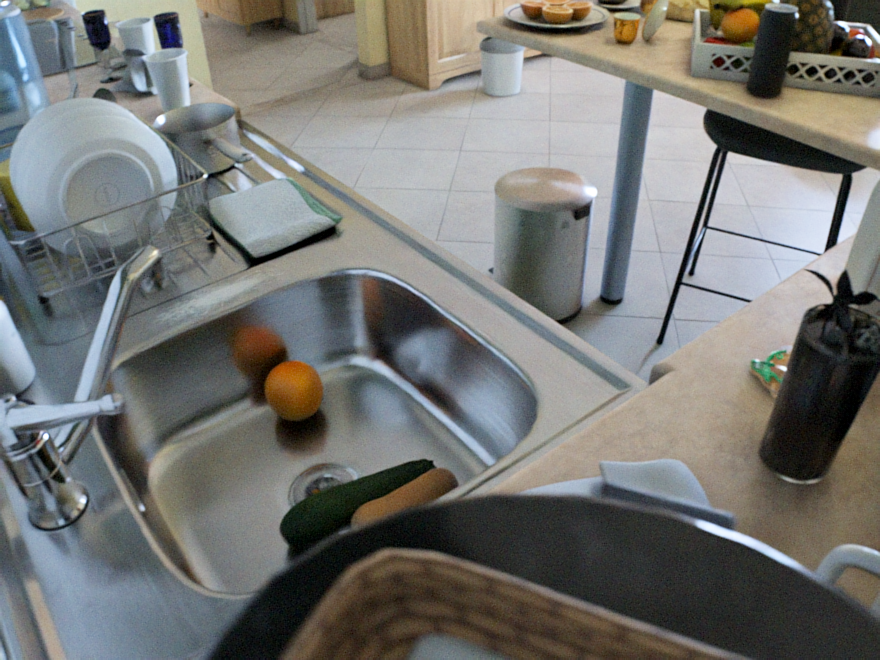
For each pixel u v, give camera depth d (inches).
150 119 51.74
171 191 36.12
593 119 139.36
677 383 27.46
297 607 7.48
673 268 96.90
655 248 101.05
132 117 36.29
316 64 172.80
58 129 34.00
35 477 23.02
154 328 33.68
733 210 109.42
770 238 102.60
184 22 129.70
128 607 21.99
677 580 7.58
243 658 7.02
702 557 7.79
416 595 6.98
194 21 130.75
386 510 30.05
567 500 8.52
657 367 28.56
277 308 36.54
